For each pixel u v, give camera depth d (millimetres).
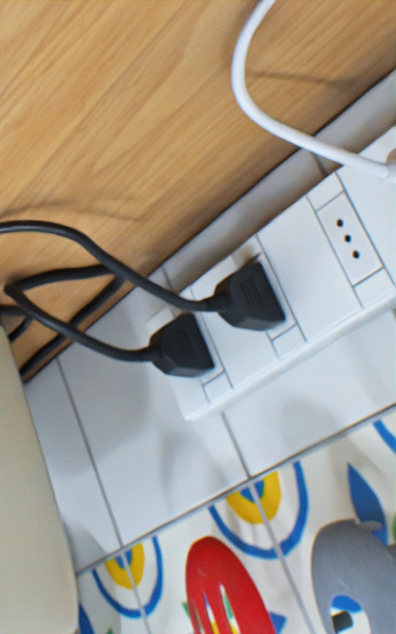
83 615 789
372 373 569
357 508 580
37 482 581
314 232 561
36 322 713
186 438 690
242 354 607
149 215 610
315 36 482
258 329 576
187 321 630
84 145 488
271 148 590
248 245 600
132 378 733
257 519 640
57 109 445
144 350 600
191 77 469
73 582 573
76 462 791
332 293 553
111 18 397
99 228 596
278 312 575
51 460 818
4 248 566
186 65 456
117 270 530
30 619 535
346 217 544
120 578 751
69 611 559
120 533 751
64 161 495
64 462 804
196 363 615
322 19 469
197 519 683
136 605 738
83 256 629
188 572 608
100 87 443
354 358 578
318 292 560
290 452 618
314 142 444
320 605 520
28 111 436
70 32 394
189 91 481
